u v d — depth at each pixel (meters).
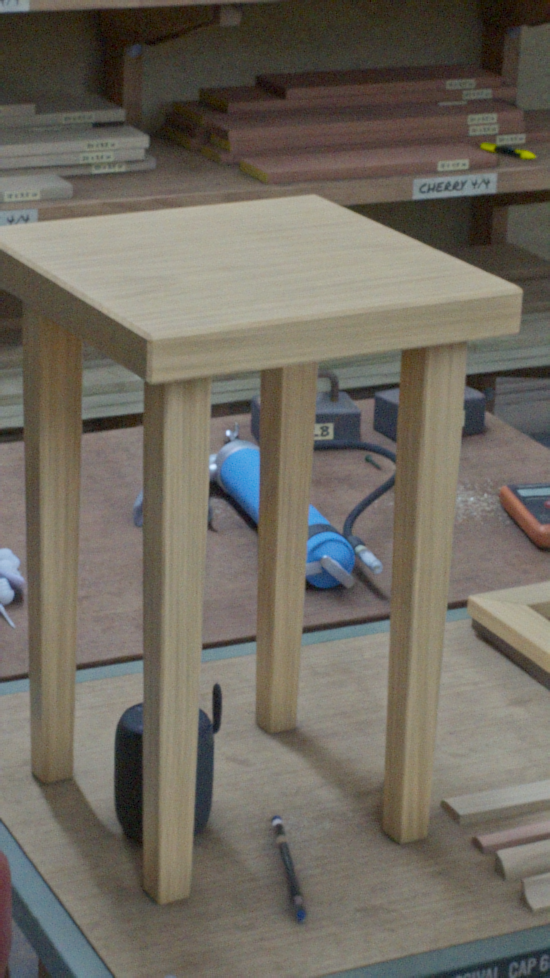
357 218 1.871
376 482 2.752
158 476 1.642
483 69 4.787
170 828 1.740
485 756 2.006
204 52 4.561
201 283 1.681
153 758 1.726
